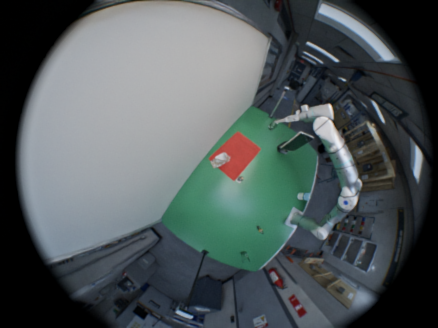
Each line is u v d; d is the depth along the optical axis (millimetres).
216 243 538
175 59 98
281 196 665
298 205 623
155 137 245
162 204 521
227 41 114
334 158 171
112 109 60
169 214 611
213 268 919
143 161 240
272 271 440
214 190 694
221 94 401
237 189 696
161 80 125
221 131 763
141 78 76
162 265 764
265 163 762
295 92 3072
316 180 1533
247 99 763
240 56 227
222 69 251
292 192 670
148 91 119
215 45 116
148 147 236
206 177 726
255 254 479
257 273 594
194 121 387
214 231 580
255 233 566
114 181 130
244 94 625
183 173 603
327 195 1354
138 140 183
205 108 387
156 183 370
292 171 735
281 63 1001
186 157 524
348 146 1436
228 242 542
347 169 111
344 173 124
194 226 590
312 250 783
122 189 169
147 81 95
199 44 89
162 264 782
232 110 663
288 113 2238
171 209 629
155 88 130
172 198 640
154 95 144
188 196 674
